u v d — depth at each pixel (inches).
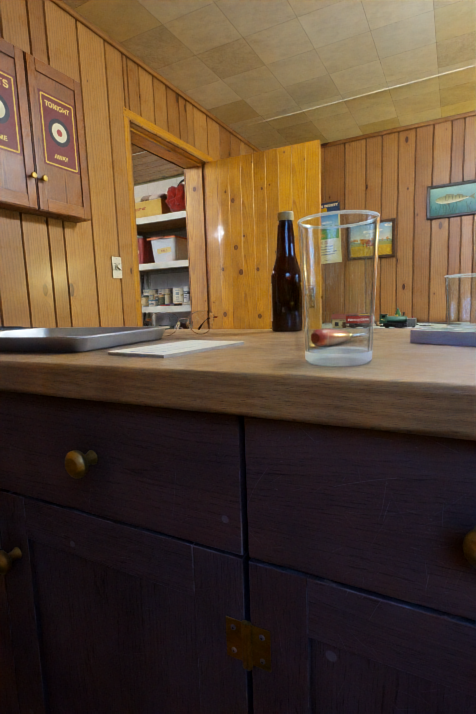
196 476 16.76
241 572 16.35
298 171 110.73
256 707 16.88
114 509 19.22
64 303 78.90
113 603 20.58
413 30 88.25
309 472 14.45
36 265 73.41
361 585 14.11
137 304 96.99
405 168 138.59
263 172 114.71
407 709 14.26
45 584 22.99
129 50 91.49
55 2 74.88
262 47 92.08
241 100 115.60
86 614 21.67
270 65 99.13
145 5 78.10
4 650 25.26
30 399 21.01
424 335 20.60
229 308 124.47
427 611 13.27
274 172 113.44
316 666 15.70
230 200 119.80
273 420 14.83
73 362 18.10
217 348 21.49
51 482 21.10
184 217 158.46
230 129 132.79
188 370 15.02
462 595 12.65
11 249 69.22
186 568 17.66
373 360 15.55
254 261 119.21
